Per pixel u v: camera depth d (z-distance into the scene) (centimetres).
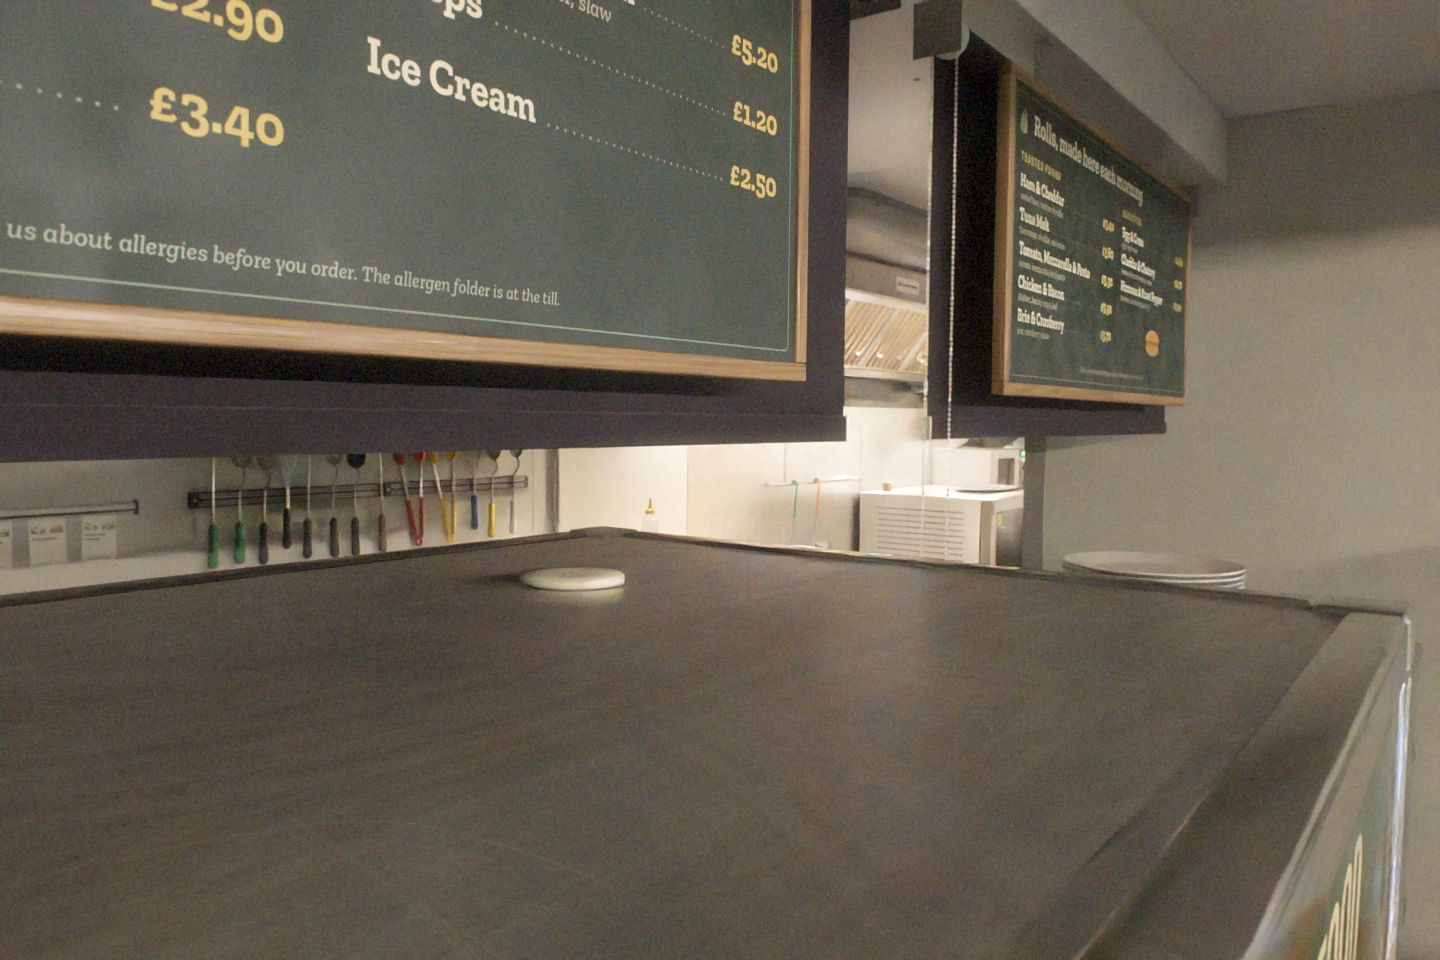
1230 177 220.6
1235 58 182.5
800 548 78.2
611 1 69.8
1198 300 225.3
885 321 517.1
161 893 21.6
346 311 54.9
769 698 37.5
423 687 38.4
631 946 19.8
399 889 22.0
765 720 34.7
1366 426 207.6
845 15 109.7
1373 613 53.9
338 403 63.8
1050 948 19.8
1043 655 44.7
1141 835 25.3
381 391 66.2
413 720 34.2
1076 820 26.2
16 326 42.3
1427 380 201.1
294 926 20.3
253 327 50.4
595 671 41.1
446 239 59.8
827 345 109.5
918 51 124.2
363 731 33.0
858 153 252.7
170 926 20.2
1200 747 32.2
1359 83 194.5
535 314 65.6
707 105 78.6
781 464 496.1
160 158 46.9
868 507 550.3
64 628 47.8
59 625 48.5
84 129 44.3
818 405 108.6
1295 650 46.1
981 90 138.4
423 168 58.4
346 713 34.9
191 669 40.6
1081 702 37.3
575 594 58.8
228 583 61.1
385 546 317.1
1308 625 51.8
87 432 51.9
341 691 37.7
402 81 57.0
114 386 53.3
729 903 21.6
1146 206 174.7
